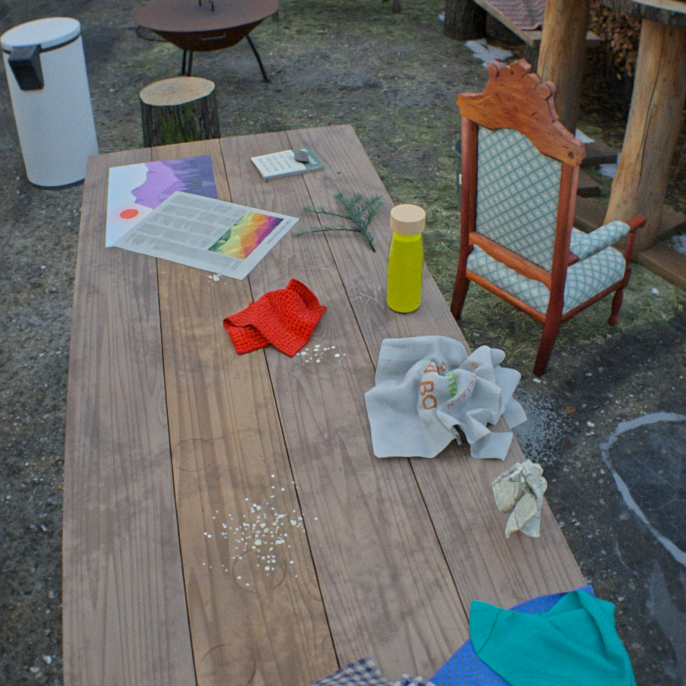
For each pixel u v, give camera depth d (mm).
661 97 2593
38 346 2628
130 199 1849
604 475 2191
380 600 1041
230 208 1809
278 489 1190
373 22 5212
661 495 2128
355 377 1378
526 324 2711
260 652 979
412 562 1088
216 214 1787
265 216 1780
